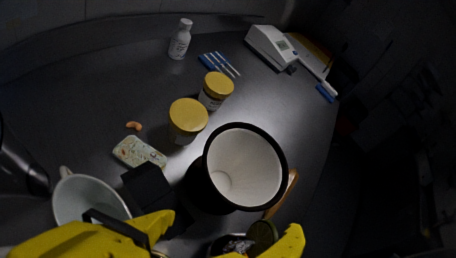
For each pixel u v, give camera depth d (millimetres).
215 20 583
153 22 396
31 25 127
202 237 170
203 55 471
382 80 1679
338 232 973
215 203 208
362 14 1640
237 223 207
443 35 841
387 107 1689
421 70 1251
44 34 166
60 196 64
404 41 1357
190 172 231
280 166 200
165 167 218
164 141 261
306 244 841
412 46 1289
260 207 141
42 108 155
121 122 243
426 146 1130
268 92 506
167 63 398
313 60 981
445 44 844
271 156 216
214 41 582
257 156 227
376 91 1762
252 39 639
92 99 237
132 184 127
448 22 698
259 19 819
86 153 173
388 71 1600
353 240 785
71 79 231
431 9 898
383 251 365
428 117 1217
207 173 148
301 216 250
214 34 622
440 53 952
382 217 742
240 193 202
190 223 150
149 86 325
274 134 390
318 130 483
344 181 1532
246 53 625
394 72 1545
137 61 355
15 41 95
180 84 371
